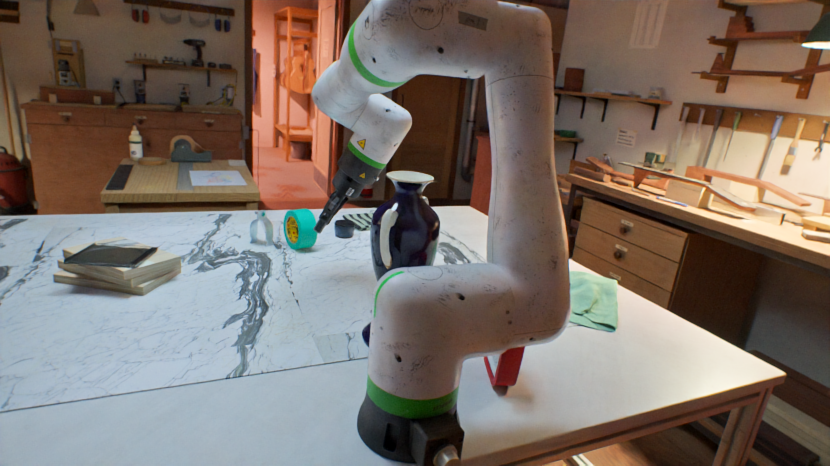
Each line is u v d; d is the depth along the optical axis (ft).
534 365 3.077
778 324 7.384
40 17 12.271
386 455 2.208
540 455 2.548
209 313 3.312
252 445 2.213
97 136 11.823
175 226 4.942
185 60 13.806
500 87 2.393
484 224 6.096
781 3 6.989
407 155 17.399
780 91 7.242
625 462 5.973
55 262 3.860
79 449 2.095
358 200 17.136
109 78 13.235
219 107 12.800
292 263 4.293
